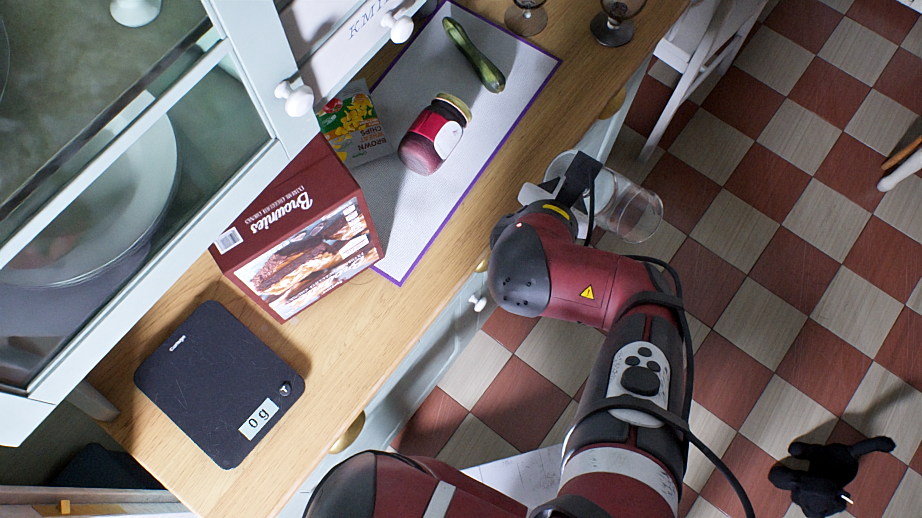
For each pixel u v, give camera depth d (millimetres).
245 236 858
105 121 577
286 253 901
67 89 575
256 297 959
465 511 435
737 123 2235
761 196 2147
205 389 1056
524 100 1247
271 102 702
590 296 743
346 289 1129
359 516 418
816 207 2135
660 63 2312
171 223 765
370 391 1073
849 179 2167
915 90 2278
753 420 1917
